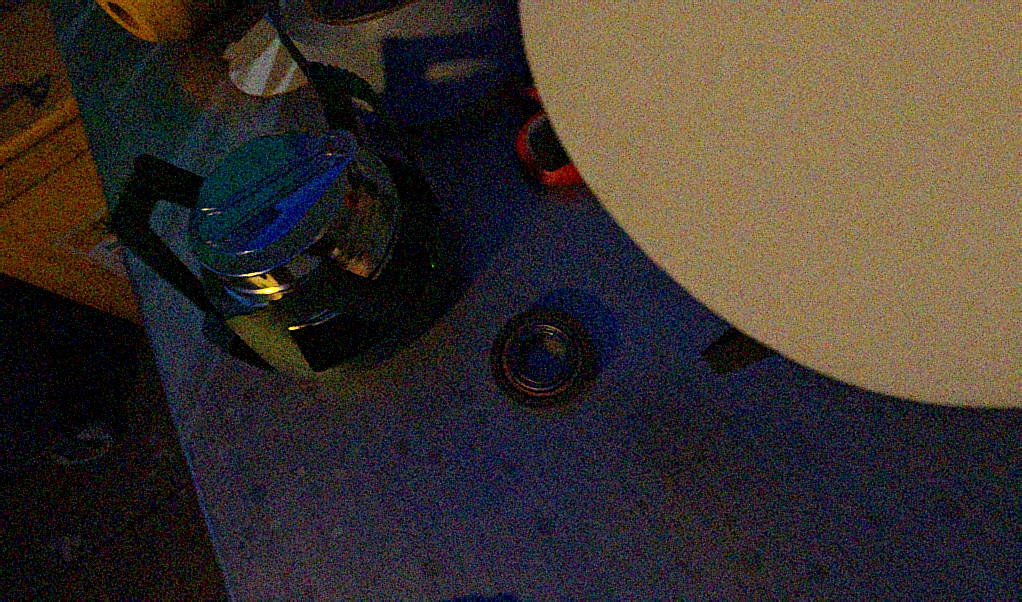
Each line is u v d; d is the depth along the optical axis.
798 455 0.146
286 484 0.179
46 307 1.362
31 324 1.164
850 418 0.147
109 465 1.239
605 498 0.153
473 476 0.165
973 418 0.140
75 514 1.203
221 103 0.286
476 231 0.207
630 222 0.050
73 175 0.897
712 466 0.150
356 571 0.161
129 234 0.167
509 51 0.219
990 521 0.130
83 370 1.391
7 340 1.076
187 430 0.198
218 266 0.155
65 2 0.390
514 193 0.210
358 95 0.175
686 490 0.149
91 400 1.339
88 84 0.329
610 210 0.053
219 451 0.191
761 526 0.141
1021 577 0.124
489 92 0.239
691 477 0.150
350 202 0.160
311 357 0.198
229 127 0.275
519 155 0.206
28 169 0.845
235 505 0.180
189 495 1.154
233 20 0.321
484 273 0.197
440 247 0.181
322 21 0.212
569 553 0.149
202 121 0.283
